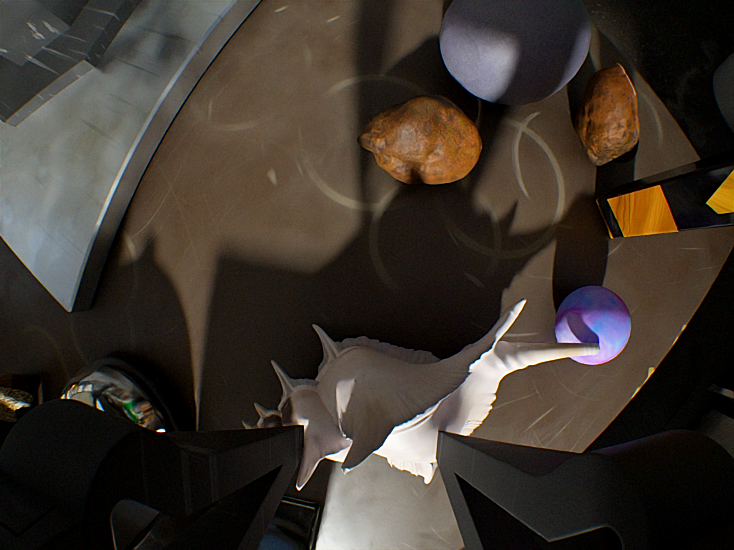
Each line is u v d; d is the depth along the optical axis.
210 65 0.133
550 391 0.134
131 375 0.125
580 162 0.130
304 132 0.134
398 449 0.087
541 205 0.132
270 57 0.133
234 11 0.120
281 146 0.134
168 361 0.139
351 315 0.136
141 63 0.117
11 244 0.122
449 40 0.094
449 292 0.134
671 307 0.131
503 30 0.079
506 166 0.132
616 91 0.091
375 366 0.096
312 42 0.132
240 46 0.133
